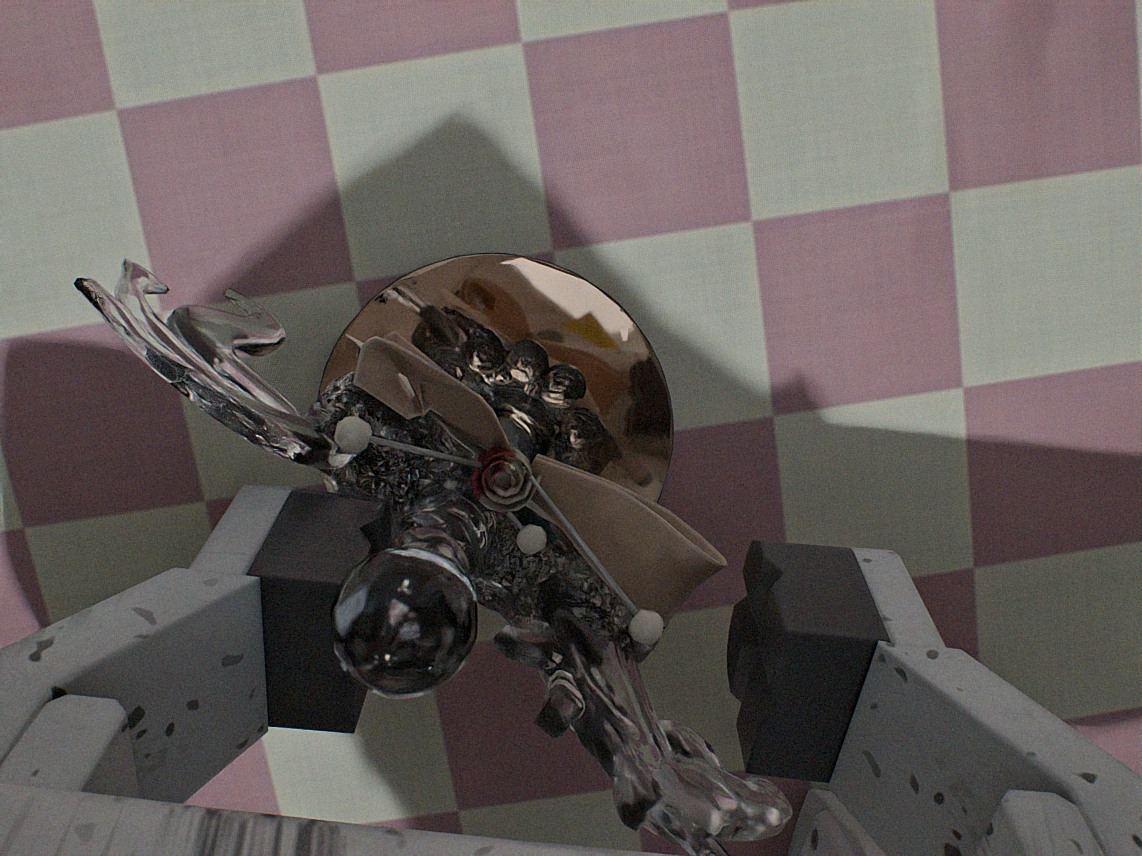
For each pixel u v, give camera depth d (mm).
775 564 90
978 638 170
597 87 150
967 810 74
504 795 174
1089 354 159
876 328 158
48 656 67
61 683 65
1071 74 150
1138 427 162
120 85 148
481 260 152
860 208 154
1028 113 151
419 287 153
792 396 160
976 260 156
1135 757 175
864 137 152
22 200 152
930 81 150
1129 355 159
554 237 154
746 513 164
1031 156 153
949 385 160
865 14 148
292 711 87
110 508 162
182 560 164
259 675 84
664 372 159
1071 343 159
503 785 174
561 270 153
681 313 157
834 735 86
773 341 158
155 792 77
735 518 164
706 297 157
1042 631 169
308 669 85
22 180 151
